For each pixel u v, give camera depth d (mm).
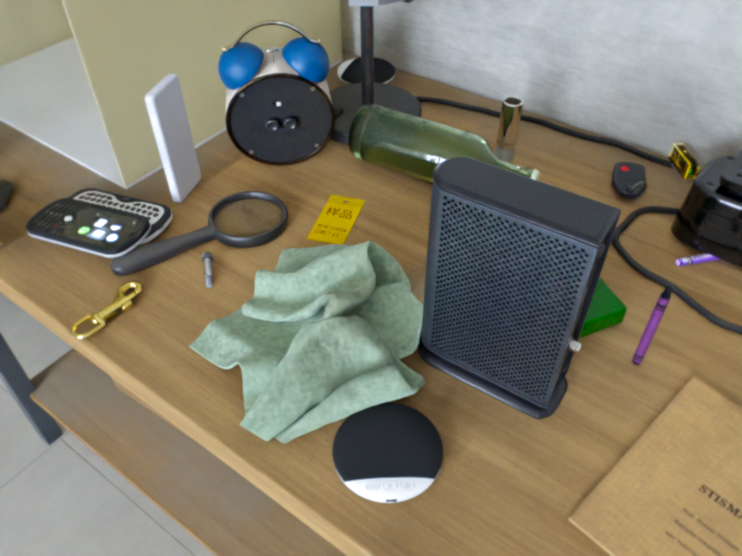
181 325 588
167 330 584
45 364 1509
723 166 651
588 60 775
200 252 660
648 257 648
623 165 740
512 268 438
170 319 594
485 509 459
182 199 717
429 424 496
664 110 754
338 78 928
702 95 719
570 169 760
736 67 682
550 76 816
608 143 793
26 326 1595
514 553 437
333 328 522
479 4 819
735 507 454
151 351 567
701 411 511
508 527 450
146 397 550
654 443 491
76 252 662
